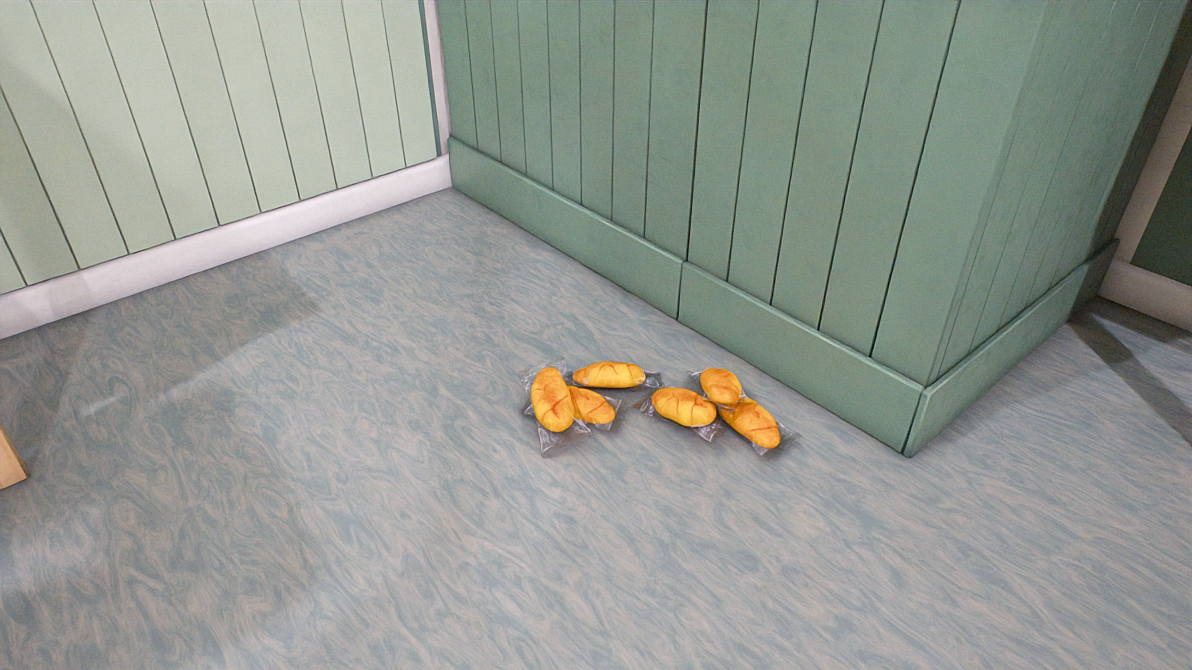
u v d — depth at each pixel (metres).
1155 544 1.195
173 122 1.636
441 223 1.997
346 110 1.875
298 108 1.797
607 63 1.536
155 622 1.080
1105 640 1.065
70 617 1.086
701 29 1.333
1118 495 1.274
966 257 1.136
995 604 1.110
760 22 1.241
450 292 1.743
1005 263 1.262
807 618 1.090
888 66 1.111
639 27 1.437
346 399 1.453
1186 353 1.578
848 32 1.137
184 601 1.107
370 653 1.045
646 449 1.353
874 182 1.199
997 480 1.299
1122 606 1.108
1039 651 1.052
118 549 1.178
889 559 1.171
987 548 1.188
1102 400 1.462
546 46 1.655
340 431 1.385
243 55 1.670
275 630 1.071
